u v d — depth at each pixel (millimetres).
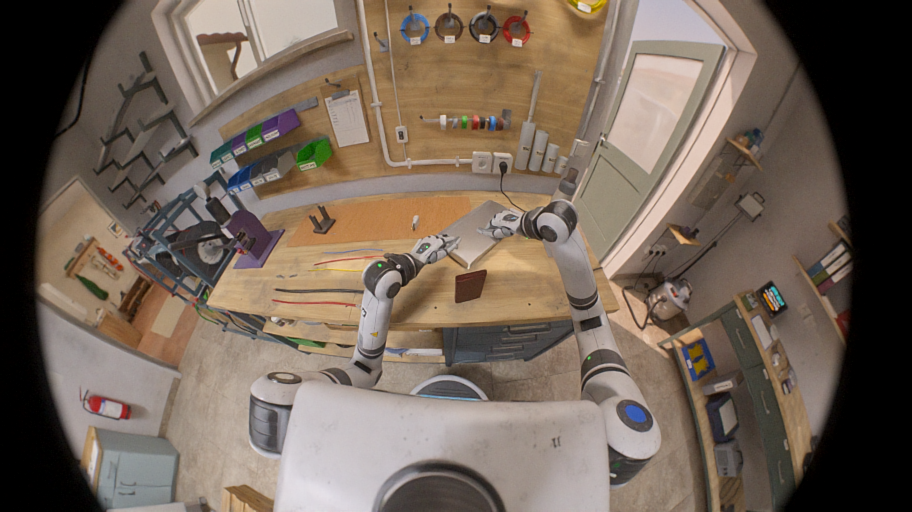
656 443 90
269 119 481
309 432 102
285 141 619
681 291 960
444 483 77
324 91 492
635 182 1112
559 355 1215
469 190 867
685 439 588
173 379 794
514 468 90
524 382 1131
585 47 351
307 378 220
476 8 317
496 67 469
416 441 105
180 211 409
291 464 85
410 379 1179
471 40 402
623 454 102
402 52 431
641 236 1140
